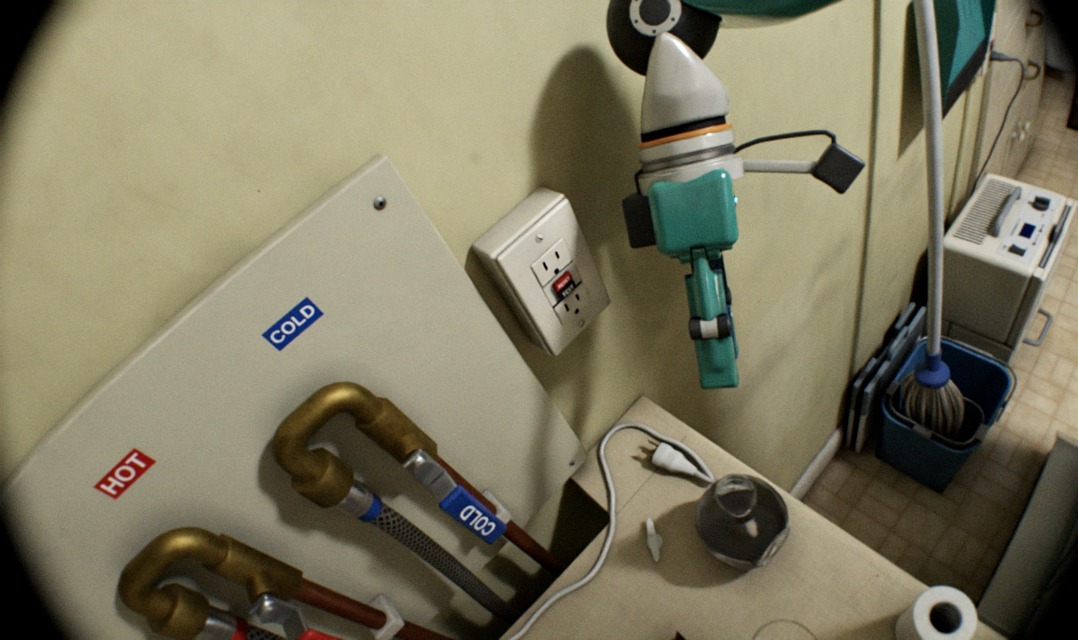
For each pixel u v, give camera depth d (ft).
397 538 1.240
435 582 1.559
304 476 1.002
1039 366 4.049
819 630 1.252
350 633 1.412
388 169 0.971
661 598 1.460
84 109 0.673
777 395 2.901
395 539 1.375
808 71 1.821
